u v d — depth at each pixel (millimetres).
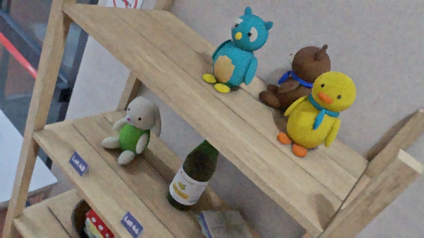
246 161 573
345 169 712
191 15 1010
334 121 652
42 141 927
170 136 1152
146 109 937
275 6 861
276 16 864
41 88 872
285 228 968
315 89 636
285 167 611
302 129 651
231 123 653
